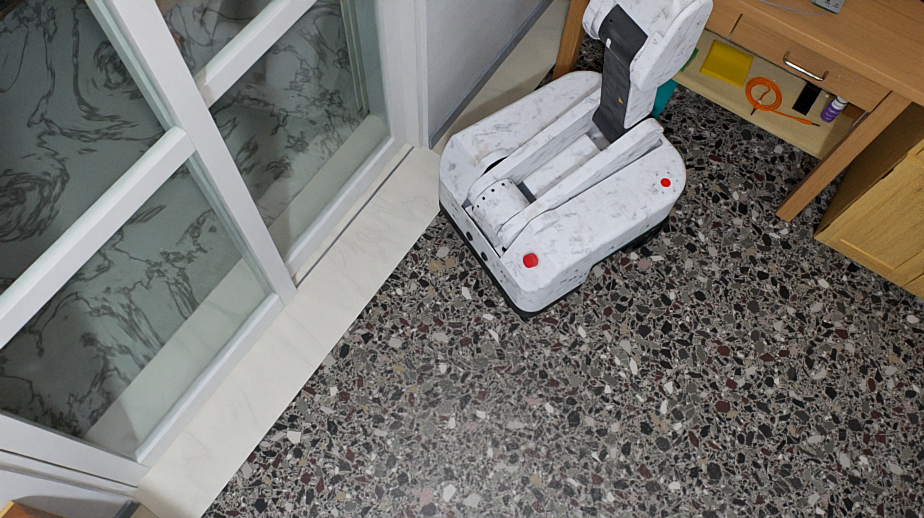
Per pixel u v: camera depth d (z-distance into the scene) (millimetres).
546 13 2748
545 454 2098
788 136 2333
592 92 2149
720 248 2386
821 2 1809
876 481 2107
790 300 2323
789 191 2483
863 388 2217
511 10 2450
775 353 2250
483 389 2166
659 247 2378
